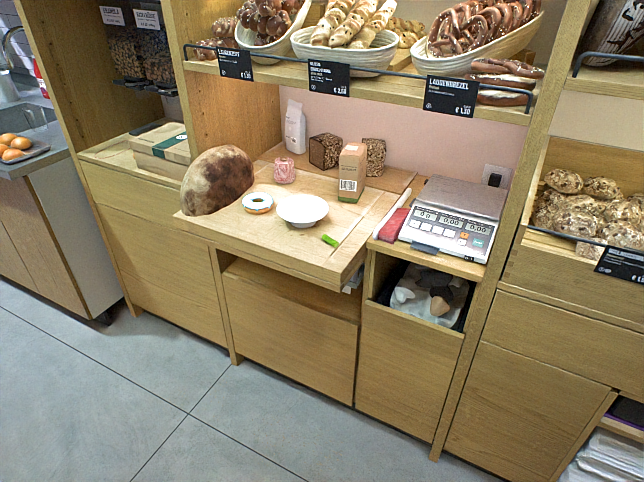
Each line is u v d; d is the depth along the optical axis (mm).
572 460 1322
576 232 965
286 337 1583
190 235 1261
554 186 1124
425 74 912
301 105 1483
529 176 856
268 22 1017
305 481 1497
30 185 1559
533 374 1120
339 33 907
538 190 1228
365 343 1382
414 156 1455
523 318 1042
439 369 1282
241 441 1614
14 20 2098
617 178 1176
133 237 1727
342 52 911
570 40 707
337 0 955
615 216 994
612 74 756
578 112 1157
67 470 1520
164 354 1946
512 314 1051
